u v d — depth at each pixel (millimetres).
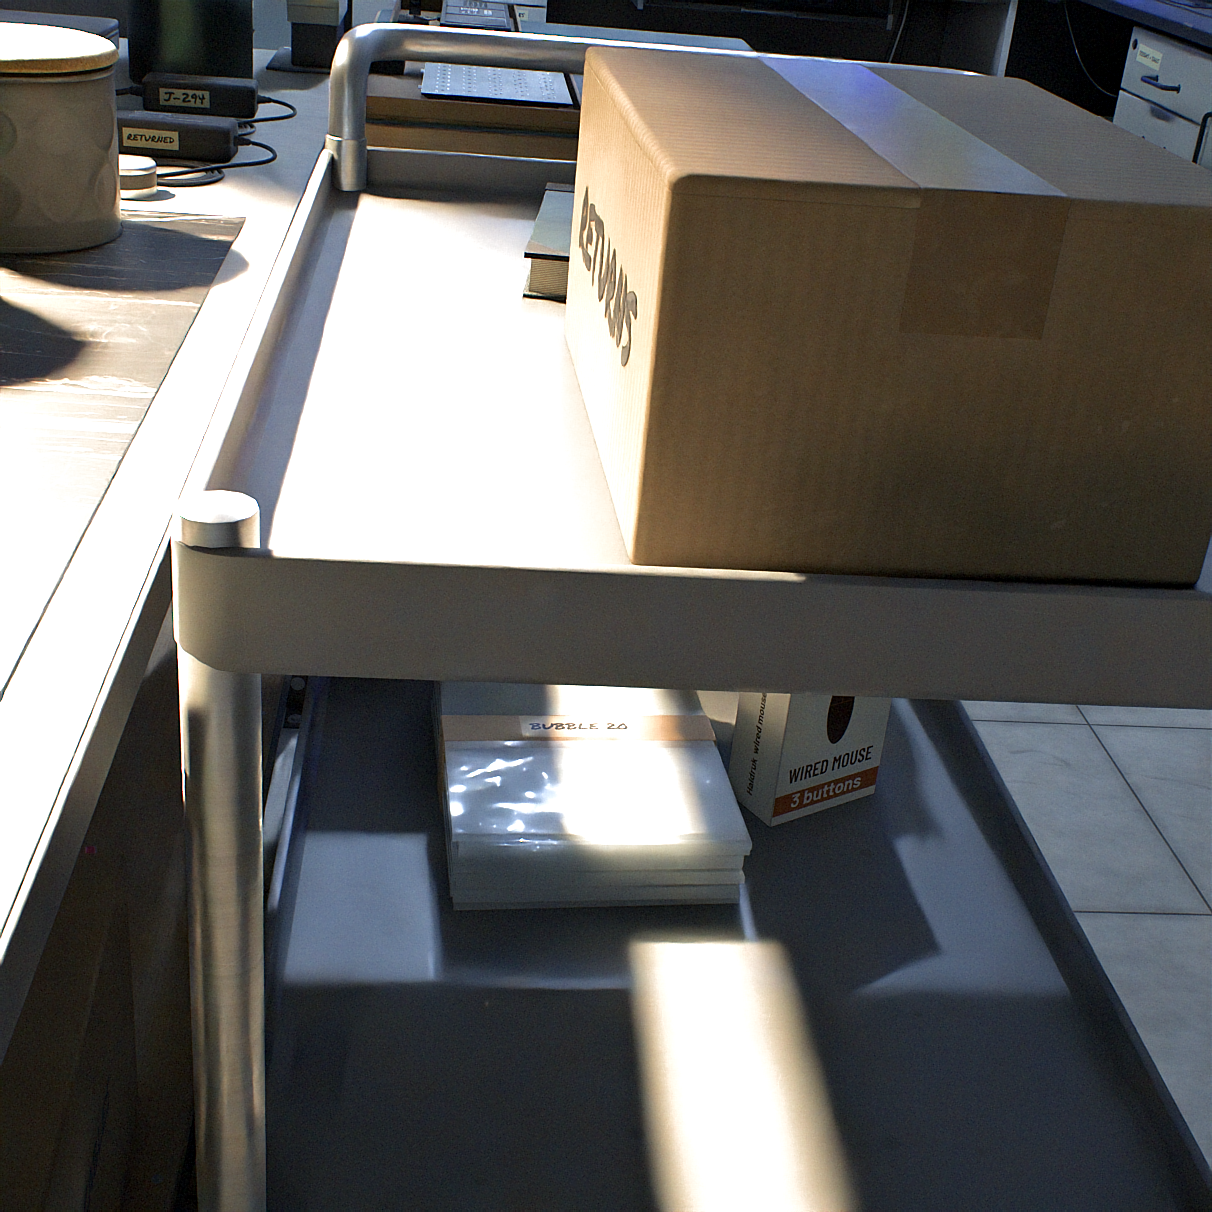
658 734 973
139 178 1084
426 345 732
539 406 673
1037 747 2048
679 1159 737
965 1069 807
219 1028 554
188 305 884
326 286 802
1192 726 2133
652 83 626
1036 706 2144
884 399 518
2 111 905
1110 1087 805
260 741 517
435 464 606
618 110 595
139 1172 1032
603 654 496
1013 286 505
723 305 498
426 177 1011
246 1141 580
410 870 914
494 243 906
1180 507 548
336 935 858
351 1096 754
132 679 556
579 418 664
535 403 675
